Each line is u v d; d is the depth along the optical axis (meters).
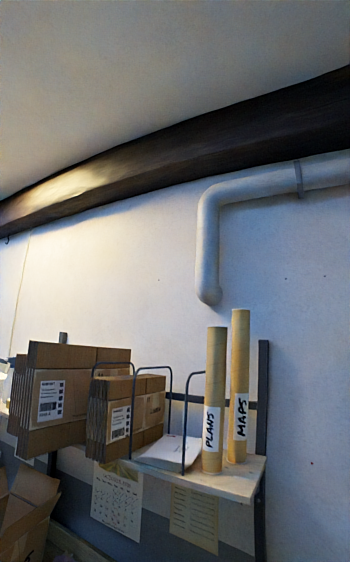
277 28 0.831
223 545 0.851
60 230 1.758
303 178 0.962
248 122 1.070
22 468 1.235
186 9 0.795
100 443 0.732
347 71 0.918
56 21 0.844
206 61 0.950
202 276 1.050
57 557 1.033
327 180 0.933
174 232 1.302
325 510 0.752
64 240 1.705
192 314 1.150
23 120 1.251
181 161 1.208
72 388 0.859
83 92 1.100
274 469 0.845
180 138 1.232
